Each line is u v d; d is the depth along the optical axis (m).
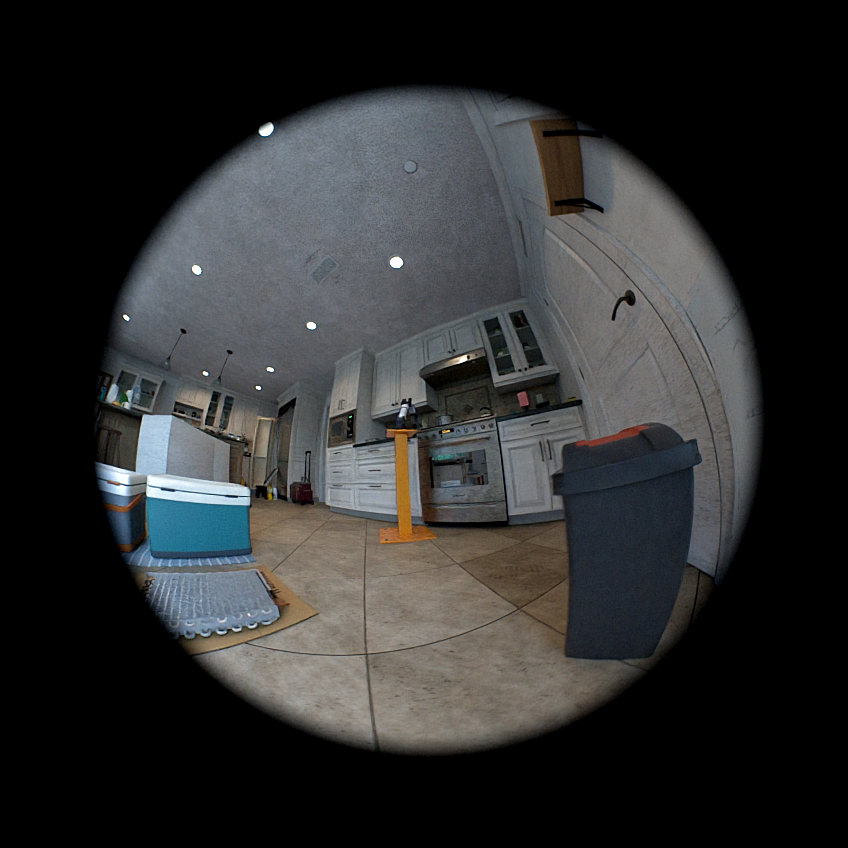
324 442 3.665
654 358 0.360
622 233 0.239
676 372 0.266
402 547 1.058
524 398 1.466
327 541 1.077
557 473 0.279
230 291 1.174
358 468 2.125
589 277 0.565
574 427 1.196
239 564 0.469
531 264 1.192
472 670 0.180
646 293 0.277
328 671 0.151
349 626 0.323
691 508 0.096
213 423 2.643
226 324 1.554
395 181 0.725
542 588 0.435
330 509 2.311
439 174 0.688
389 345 2.733
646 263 0.222
